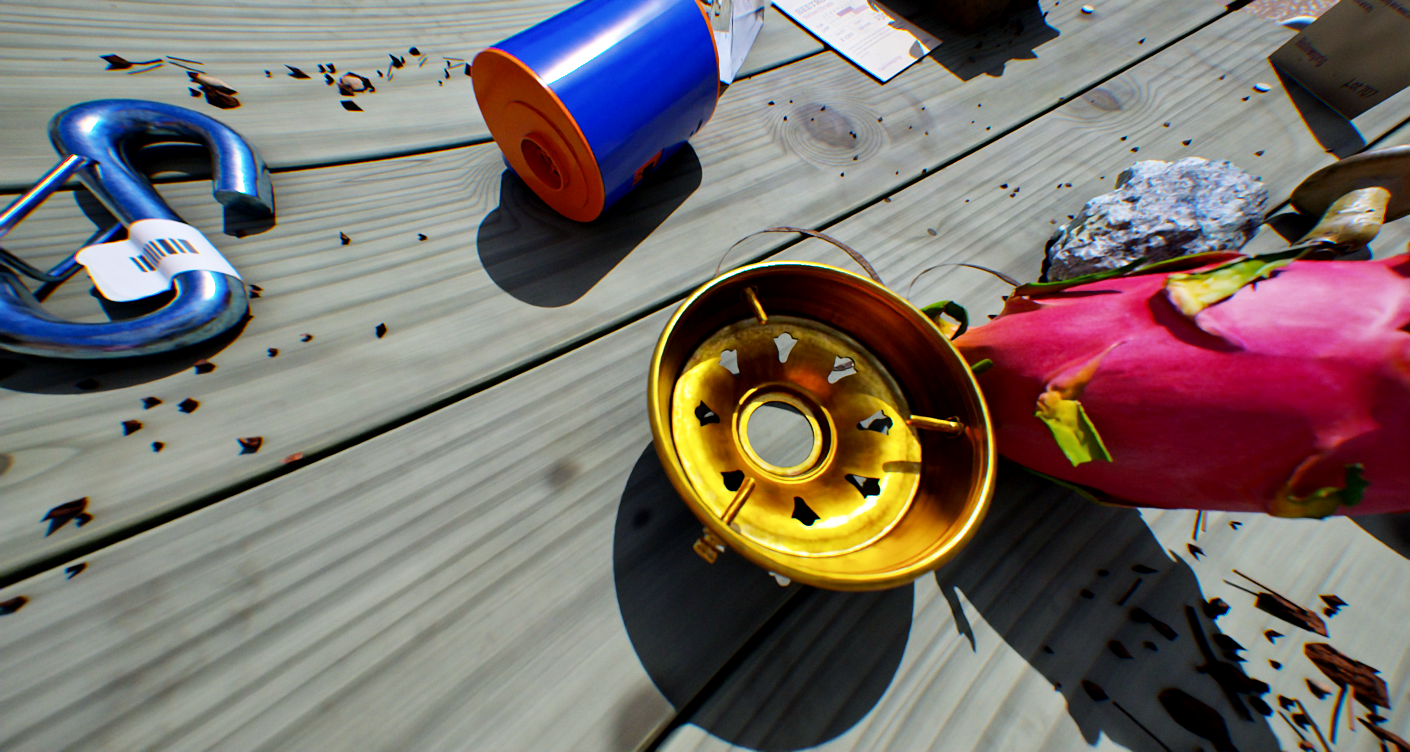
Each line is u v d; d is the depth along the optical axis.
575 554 0.132
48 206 0.163
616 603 0.128
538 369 0.160
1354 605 0.165
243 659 0.115
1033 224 0.245
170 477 0.131
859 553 0.122
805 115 0.267
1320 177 0.253
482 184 0.199
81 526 0.125
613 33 0.164
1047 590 0.150
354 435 0.141
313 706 0.113
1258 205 0.198
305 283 0.163
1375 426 0.101
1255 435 0.108
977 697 0.133
